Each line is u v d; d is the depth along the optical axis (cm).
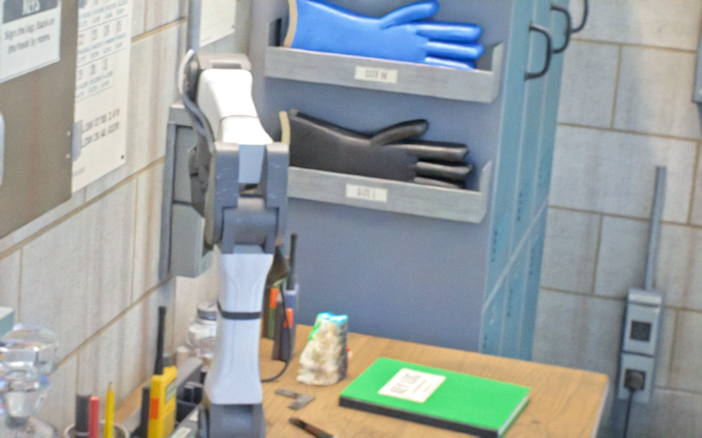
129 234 248.4
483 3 280.1
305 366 264.7
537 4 310.0
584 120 402.6
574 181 406.3
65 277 226.2
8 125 181.2
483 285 289.8
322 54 281.9
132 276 252.0
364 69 280.1
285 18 291.3
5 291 207.7
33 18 183.8
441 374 267.4
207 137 217.4
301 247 298.8
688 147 396.3
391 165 283.1
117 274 245.6
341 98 291.0
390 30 278.7
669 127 396.8
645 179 400.9
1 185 181.4
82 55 220.9
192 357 261.7
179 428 230.9
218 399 210.4
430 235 290.9
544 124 346.3
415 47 277.9
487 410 253.6
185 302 278.8
